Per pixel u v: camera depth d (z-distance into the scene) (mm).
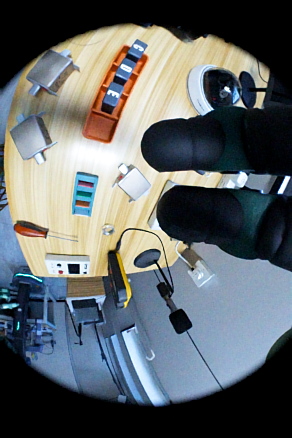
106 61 81
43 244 209
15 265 1036
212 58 99
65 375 643
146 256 374
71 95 98
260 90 126
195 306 400
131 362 744
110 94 88
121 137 166
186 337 380
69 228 219
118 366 1053
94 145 157
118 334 1117
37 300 1636
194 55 95
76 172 168
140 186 201
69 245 243
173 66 109
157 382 540
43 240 205
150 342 581
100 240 273
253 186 287
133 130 166
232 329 239
